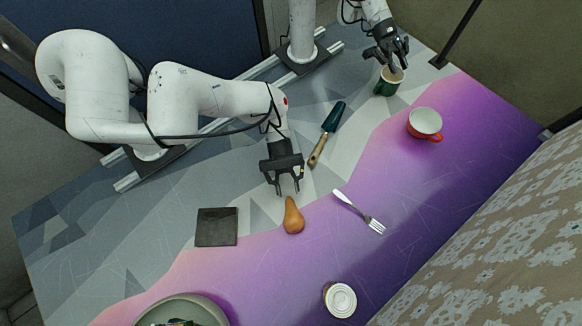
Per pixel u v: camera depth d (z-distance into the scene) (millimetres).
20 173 1021
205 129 924
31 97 858
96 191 868
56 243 801
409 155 889
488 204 768
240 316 705
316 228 796
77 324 708
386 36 845
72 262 776
